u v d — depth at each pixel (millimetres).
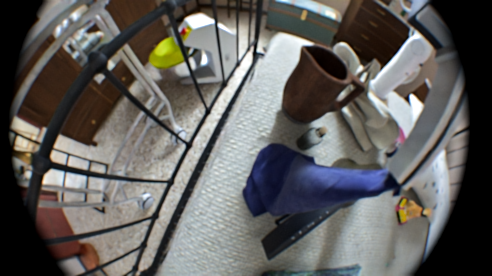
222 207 247
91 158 774
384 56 975
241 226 236
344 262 164
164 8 133
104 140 860
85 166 732
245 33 1470
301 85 226
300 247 200
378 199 223
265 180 255
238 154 308
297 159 231
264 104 355
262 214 241
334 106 260
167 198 706
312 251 192
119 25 636
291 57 448
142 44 958
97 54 81
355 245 181
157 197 703
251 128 335
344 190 85
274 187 250
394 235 152
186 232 225
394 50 813
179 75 867
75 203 227
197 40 660
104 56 90
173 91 1067
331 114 353
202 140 880
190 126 924
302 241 206
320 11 991
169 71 808
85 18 147
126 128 915
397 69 243
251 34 1460
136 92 1084
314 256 185
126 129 911
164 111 981
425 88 417
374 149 289
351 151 302
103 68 94
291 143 309
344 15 1143
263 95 378
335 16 958
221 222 232
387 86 312
